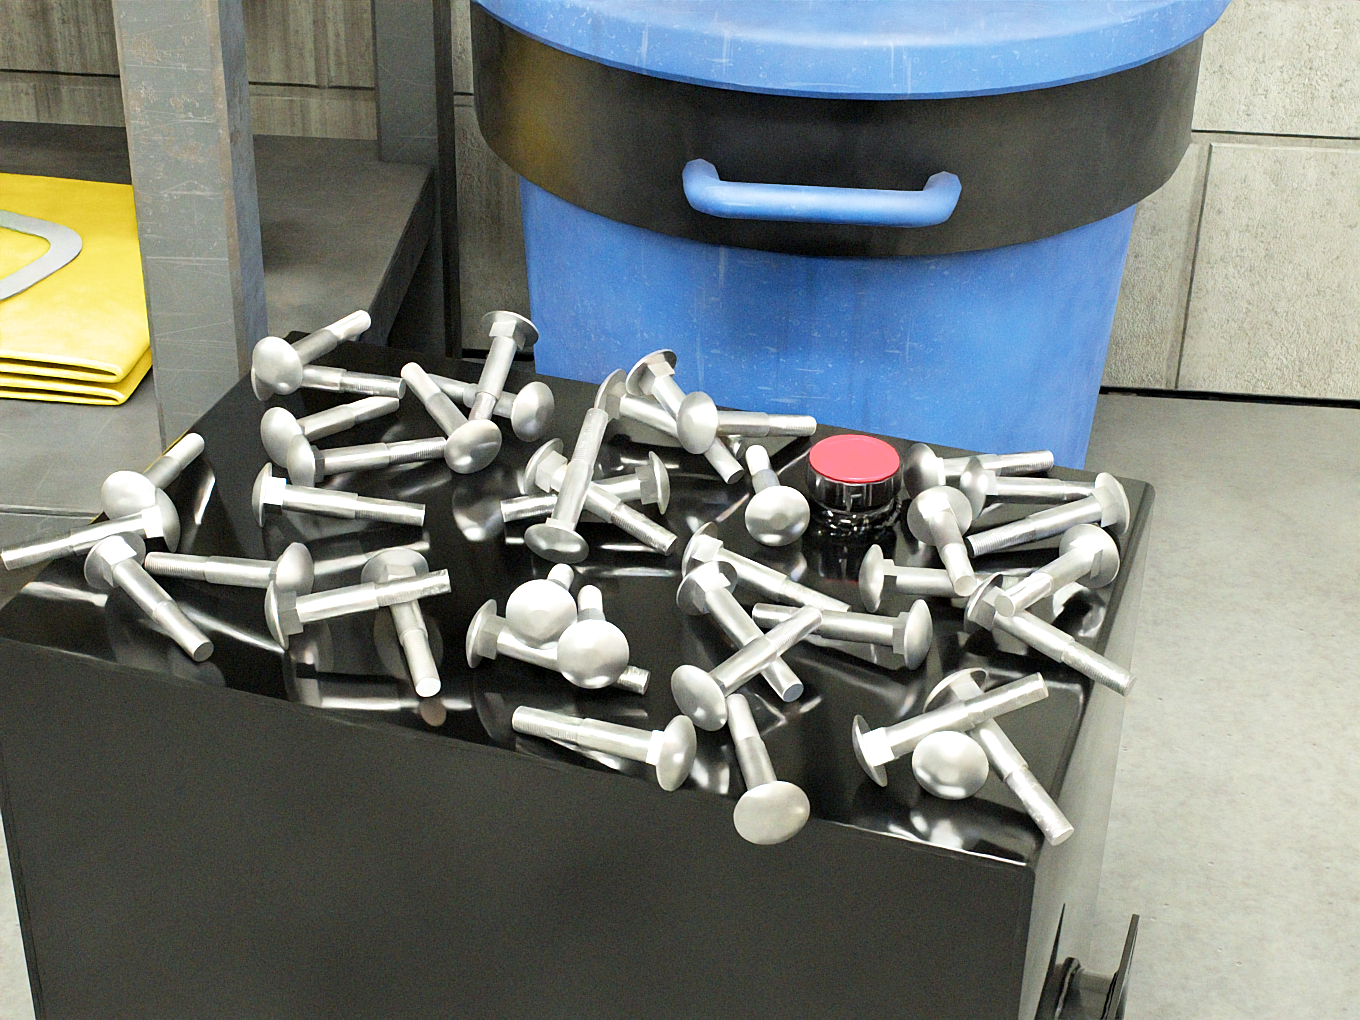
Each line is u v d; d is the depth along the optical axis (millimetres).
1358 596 1501
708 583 846
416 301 1609
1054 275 1248
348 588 832
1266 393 1711
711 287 1221
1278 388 1708
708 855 785
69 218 1400
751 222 1168
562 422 978
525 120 1225
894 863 761
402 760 808
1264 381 1706
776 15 1118
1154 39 1160
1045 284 1247
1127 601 907
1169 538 1555
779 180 1153
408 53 1516
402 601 834
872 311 1214
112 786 860
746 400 1253
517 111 1230
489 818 808
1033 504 930
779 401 1248
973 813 765
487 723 801
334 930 860
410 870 833
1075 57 1132
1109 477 902
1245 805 1318
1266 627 1469
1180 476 1624
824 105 1130
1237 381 1708
